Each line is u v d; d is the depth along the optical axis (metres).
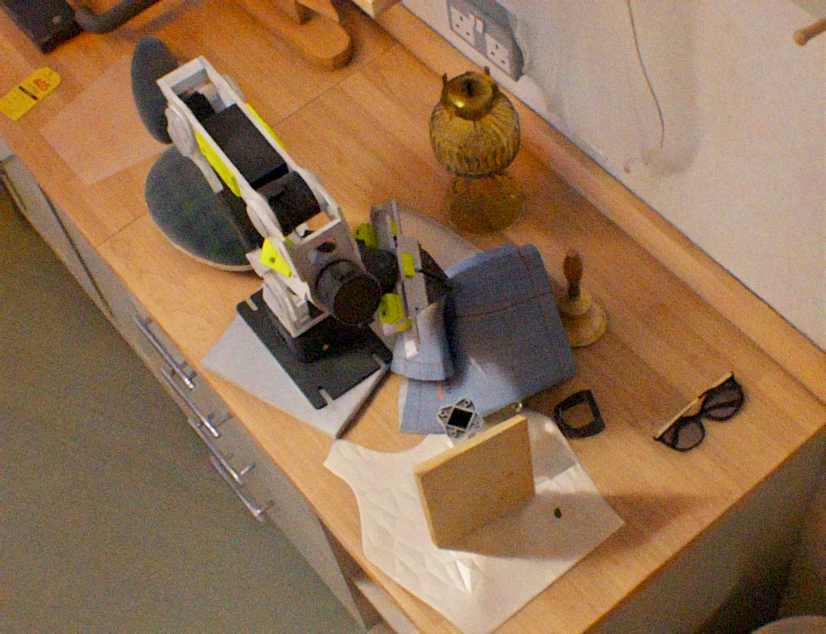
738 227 1.685
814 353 1.686
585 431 1.723
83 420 2.926
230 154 1.552
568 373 1.743
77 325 3.065
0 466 2.890
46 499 2.832
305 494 1.754
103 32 2.203
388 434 1.785
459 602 1.645
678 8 1.501
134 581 2.704
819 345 1.693
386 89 2.114
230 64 2.188
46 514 2.812
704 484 1.687
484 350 1.720
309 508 2.057
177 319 1.929
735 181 1.625
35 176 2.122
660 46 1.580
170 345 2.260
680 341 1.802
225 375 1.848
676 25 1.525
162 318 1.933
